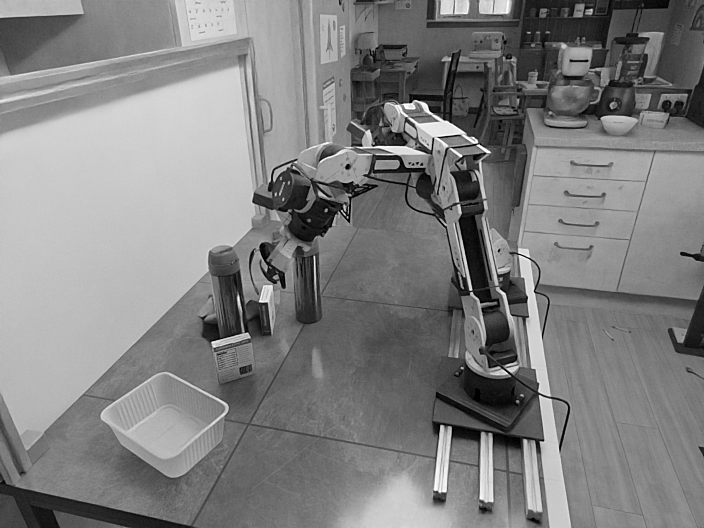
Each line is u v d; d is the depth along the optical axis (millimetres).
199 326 1206
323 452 867
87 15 1453
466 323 912
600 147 2233
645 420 1986
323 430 911
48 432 921
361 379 1029
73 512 836
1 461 796
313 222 885
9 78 771
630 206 2336
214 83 1383
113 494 803
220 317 1101
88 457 869
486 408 895
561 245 2499
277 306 1263
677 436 1914
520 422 885
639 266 2453
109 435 911
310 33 2254
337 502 782
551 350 2376
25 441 857
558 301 2710
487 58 6432
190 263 1351
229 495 797
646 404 2061
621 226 2387
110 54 1490
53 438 908
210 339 1159
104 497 799
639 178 2272
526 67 6259
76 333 974
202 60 1239
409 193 4278
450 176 892
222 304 1081
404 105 1060
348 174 855
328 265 1466
